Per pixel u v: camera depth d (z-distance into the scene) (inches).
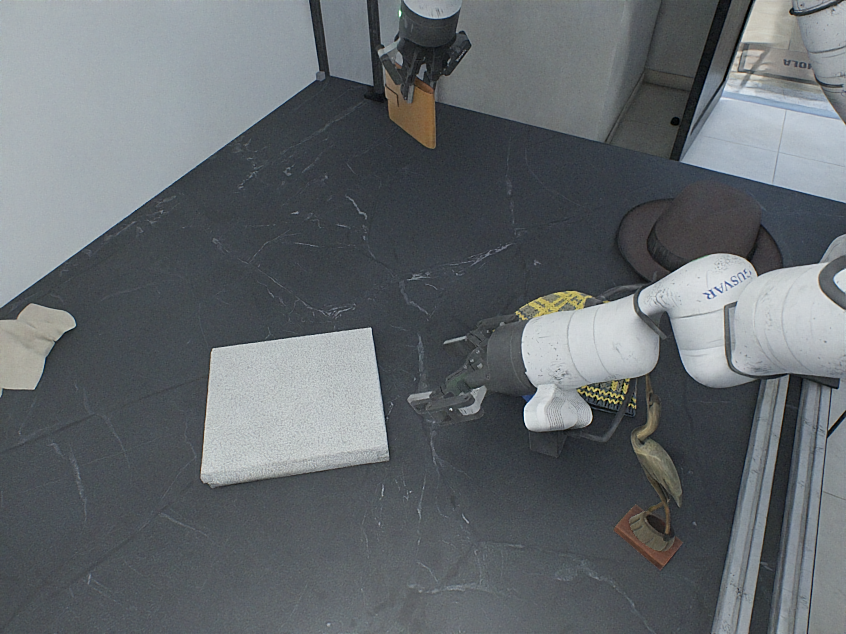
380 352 39.27
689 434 34.92
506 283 43.51
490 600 28.86
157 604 28.87
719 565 29.87
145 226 48.29
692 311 18.46
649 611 28.46
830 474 69.42
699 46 124.74
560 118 103.68
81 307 42.27
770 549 30.39
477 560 30.15
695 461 33.75
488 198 50.39
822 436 33.38
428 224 48.14
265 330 40.65
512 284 43.43
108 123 44.95
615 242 46.45
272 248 46.34
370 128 58.10
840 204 49.41
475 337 26.95
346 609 28.64
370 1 55.62
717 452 34.12
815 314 13.54
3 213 40.32
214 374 36.17
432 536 30.99
